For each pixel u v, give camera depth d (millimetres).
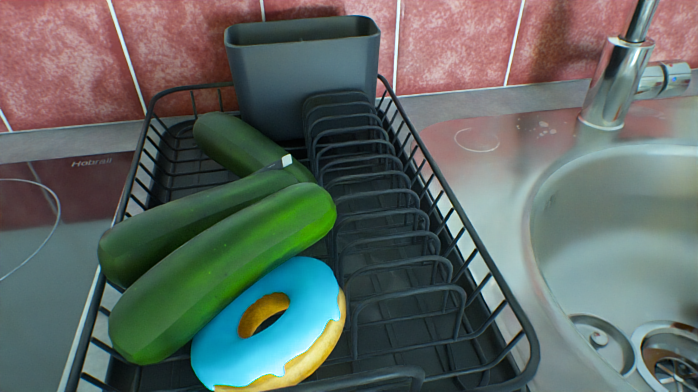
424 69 605
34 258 397
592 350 328
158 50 530
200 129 428
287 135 490
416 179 459
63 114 558
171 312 249
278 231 271
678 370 503
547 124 566
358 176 351
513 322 345
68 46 511
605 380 309
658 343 526
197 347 270
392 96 497
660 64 533
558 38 611
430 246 378
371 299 262
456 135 549
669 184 558
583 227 592
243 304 292
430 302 357
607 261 588
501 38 597
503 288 293
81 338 267
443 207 446
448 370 310
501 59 616
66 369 316
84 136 557
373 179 445
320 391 212
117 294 371
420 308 350
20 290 370
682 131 551
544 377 311
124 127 573
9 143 547
